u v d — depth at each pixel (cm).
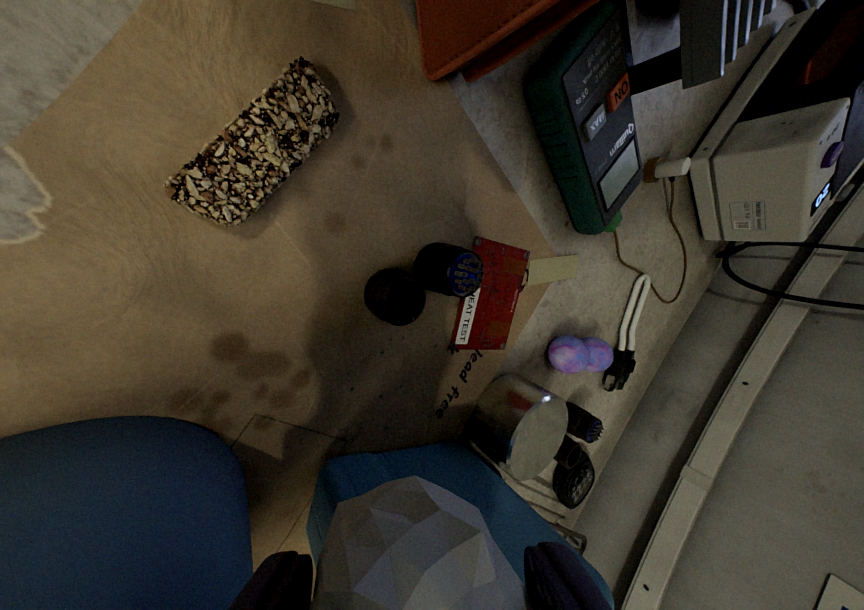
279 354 16.6
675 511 40.6
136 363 13.6
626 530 43.6
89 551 8.9
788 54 34.5
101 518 9.7
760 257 50.3
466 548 6.4
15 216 11.3
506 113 20.9
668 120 31.8
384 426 21.8
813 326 43.3
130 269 12.7
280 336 16.4
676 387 47.8
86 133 11.4
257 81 13.4
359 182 16.6
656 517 42.5
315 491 18.5
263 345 16.0
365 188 16.9
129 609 8.2
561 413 26.2
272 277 15.5
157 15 11.7
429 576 6.0
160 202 12.7
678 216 38.7
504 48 15.3
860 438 37.4
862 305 39.7
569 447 34.1
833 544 35.3
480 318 24.1
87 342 12.7
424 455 22.4
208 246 13.8
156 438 13.1
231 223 12.9
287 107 12.8
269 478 18.1
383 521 6.6
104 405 13.4
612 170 24.3
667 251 39.7
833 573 34.7
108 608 8.1
